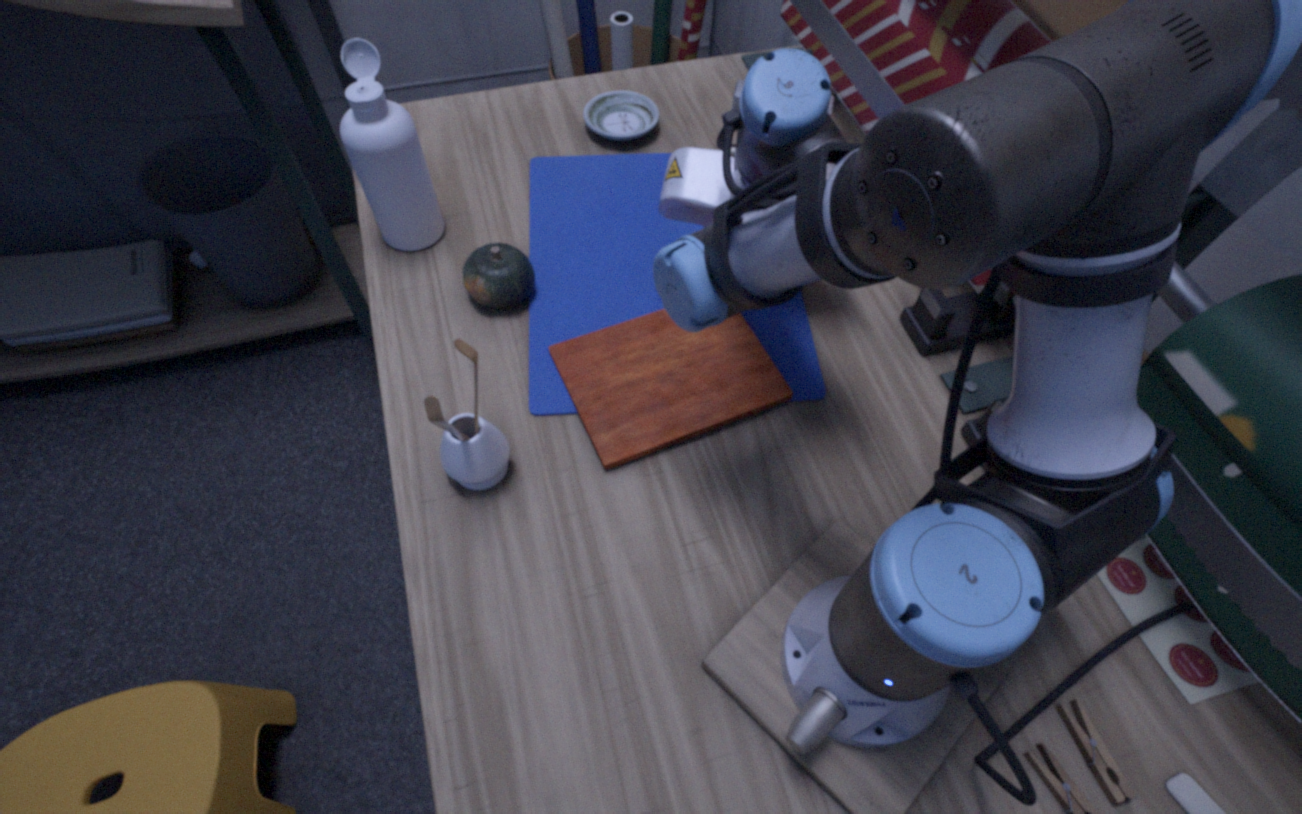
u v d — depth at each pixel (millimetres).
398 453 645
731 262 425
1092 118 262
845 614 436
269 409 1674
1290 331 430
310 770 1278
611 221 806
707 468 648
